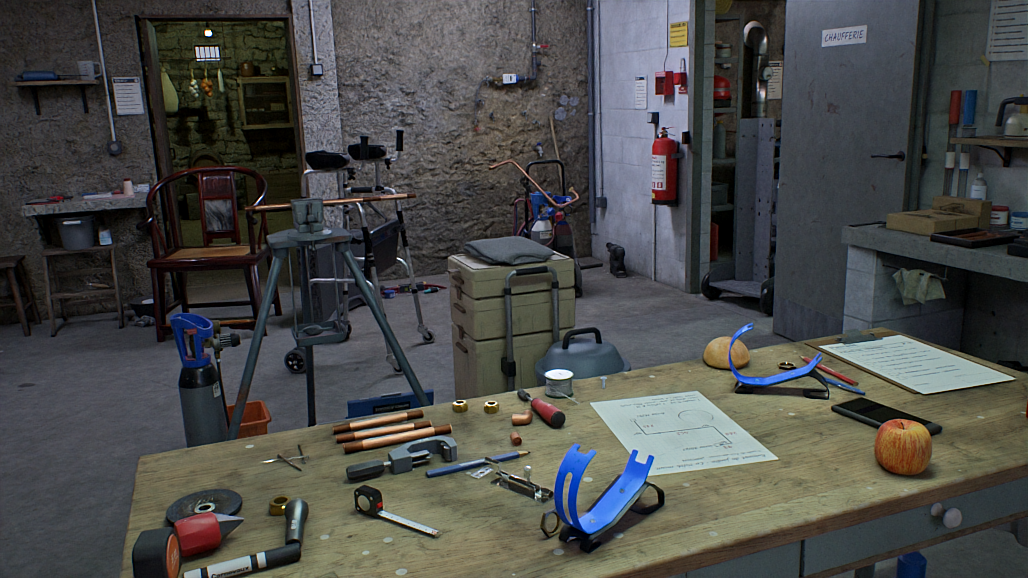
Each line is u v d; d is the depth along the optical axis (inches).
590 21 241.31
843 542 45.86
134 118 206.53
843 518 42.19
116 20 200.82
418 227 240.05
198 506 44.41
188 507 44.16
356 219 232.70
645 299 207.53
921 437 44.86
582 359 111.28
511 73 240.68
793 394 57.93
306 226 101.12
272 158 408.80
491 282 123.16
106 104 203.80
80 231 195.31
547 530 41.23
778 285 171.94
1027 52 118.66
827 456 48.20
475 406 57.88
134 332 194.59
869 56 139.73
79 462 124.45
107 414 143.42
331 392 150.12
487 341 125.25
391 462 48.02
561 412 53.44
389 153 232.40
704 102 200.40
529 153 247.62
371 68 225.71
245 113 398.60
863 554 46.68
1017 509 50.98
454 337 135.23
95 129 203.81
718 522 41.39
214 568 37.75
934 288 116.23
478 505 43.98
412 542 40.58
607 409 56.40
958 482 44.93
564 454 49.74
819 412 54.62
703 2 194.42
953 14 129.49
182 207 398.04
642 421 54.17
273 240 101.63
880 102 138.38
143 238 213.47
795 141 161.47
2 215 200.43
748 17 265.59
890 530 47.09
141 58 210.60
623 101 232.00
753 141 193.69
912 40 130.29
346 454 50.86
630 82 227.00
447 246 244.56
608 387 60.60
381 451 51.11
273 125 392.27
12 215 201.23
